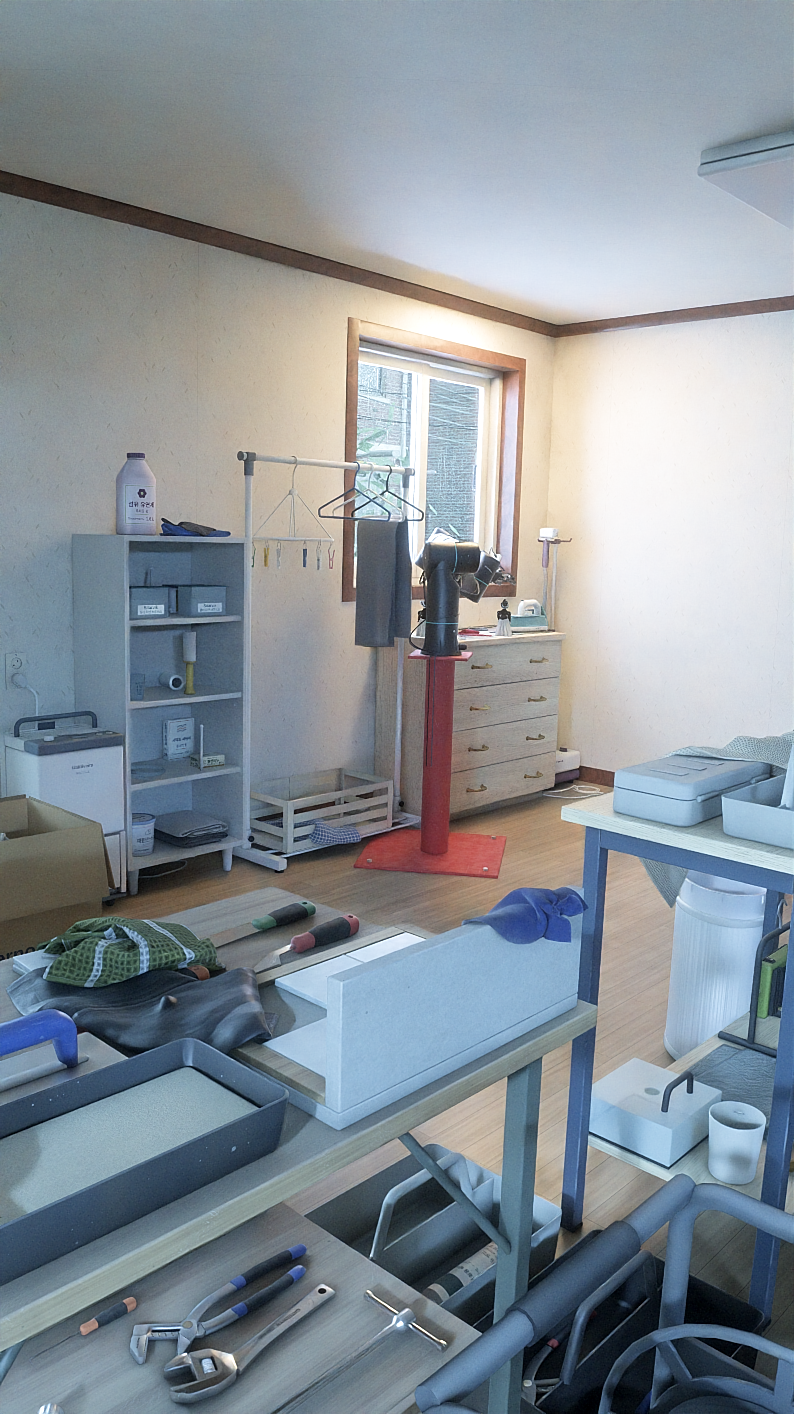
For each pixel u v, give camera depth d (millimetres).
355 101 2602
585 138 2797
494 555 4862
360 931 1329
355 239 3845
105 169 3135
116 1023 1011
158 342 3686
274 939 1294
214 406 3894
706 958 2409
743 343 4666
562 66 2366
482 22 2171
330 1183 1987
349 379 4354
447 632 3955
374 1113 904
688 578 4968
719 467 4806
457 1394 674
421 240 3835
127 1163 767
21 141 2905
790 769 1570
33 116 2724
